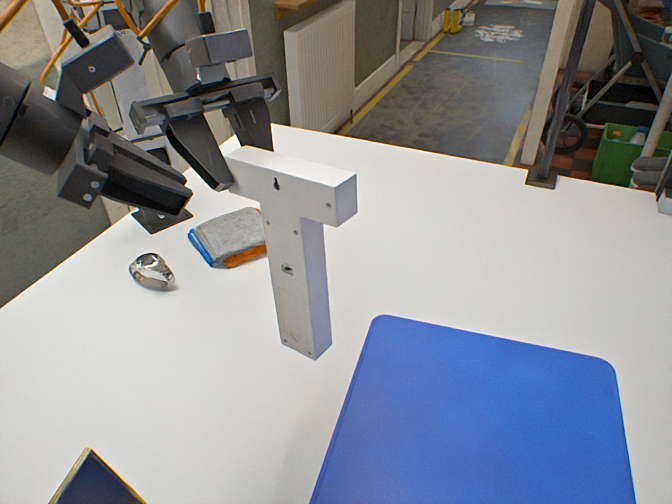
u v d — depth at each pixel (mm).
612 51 3460
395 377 687
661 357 709
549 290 819
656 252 892
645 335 742
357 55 3223
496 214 991
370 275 854
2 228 1339
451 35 4740
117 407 657
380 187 1076
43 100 342
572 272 853
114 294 825
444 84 3757
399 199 1038
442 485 569
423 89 3684
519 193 1050
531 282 835
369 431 624
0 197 1313
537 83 3748
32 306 806
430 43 4554
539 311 783
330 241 930
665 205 974
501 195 1045
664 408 645
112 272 869
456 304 797
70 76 337
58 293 829
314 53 2474
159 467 592
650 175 2177
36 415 649
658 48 2461
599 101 2921
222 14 2041
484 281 839
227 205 1029
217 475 583
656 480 572
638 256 884
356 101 3360
